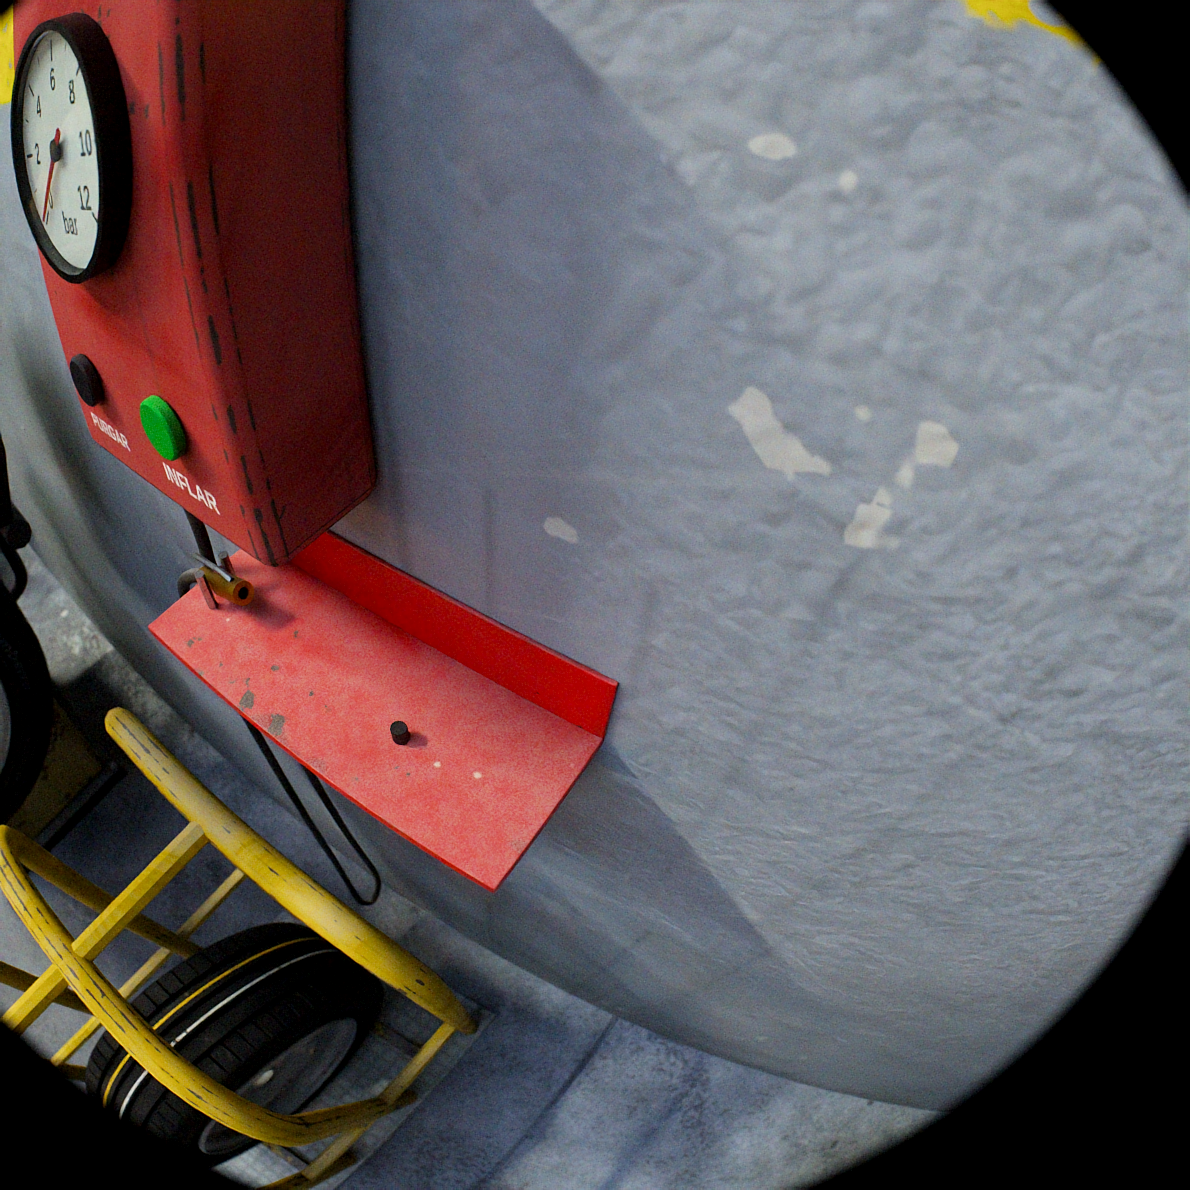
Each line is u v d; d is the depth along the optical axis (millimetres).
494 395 283
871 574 229
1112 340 129
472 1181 734
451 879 868
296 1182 477
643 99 174
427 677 419
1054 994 300
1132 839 198
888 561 221
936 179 140
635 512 278
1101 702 186
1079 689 192
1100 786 202
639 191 196
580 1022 1046
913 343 174
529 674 389
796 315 192
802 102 149
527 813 352
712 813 383
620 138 187
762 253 186
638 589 303
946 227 147
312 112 211
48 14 164
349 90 224
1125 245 111
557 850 559
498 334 263
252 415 259
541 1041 1011
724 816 378
